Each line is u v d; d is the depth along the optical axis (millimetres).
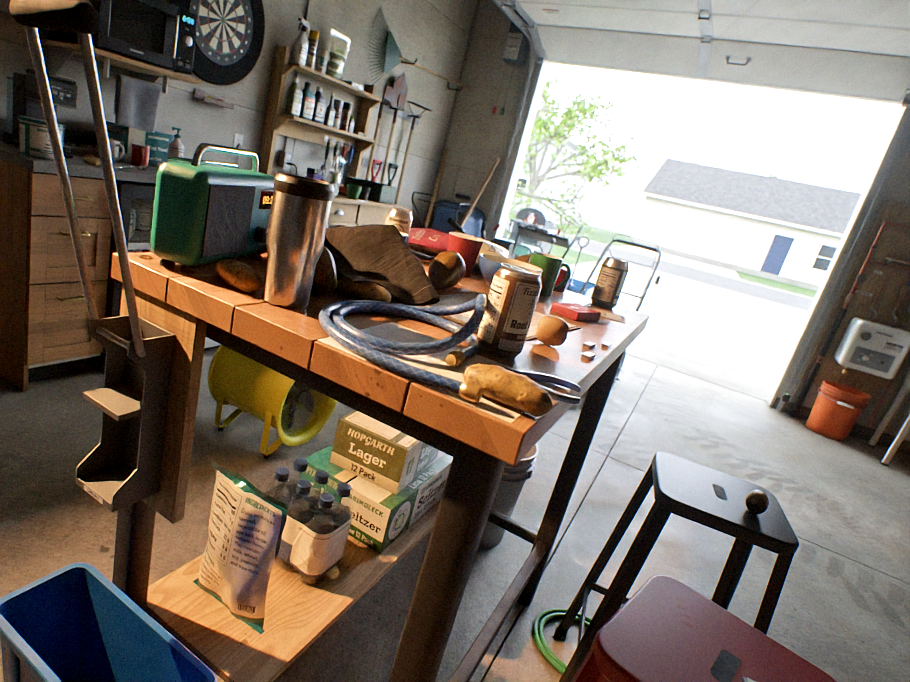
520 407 579
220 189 811
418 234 1512
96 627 965
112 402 797
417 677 690
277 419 2017
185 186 776
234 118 3347
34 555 1451
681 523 2378
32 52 613
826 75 3829
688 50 4126
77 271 2215
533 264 1338
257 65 3355
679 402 4094
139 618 893
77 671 1017
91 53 565
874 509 2985
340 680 1305
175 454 843
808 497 2944
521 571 1467
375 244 1052
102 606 947
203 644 1029
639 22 3939
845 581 2218
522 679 1422
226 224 854
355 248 1071
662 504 1130
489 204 5507
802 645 1787
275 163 3763
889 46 3329
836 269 4176
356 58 4088
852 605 2066
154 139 2651
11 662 840
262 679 988
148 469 843
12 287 2134
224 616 1099
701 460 3109
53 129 655
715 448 3341
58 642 977
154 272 799
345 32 3896
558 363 805
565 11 4068
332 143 4148
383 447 1407
